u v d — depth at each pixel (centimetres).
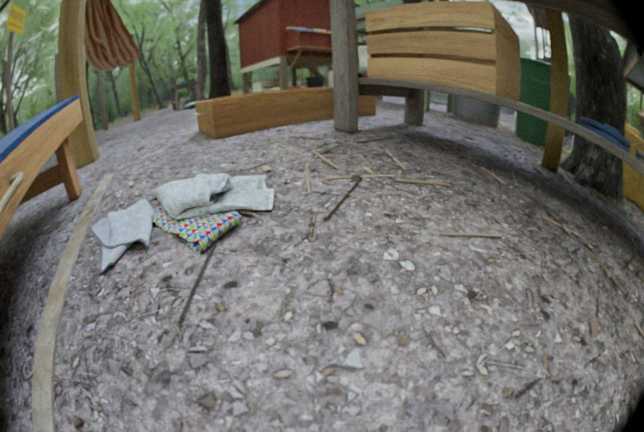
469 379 13.9
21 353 11.4
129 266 27.5
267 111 95.6
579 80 39.5
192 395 14.5
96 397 11.9
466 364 15.1
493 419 10.2
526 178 50.3
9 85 50.6
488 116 131.8
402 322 20.0
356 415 13.3
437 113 165.2
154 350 17.6
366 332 19.6
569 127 26.6
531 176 52.1
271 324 20.8
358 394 14.8
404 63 61.5
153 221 36.0
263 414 13.7
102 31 106.7
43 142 27.3
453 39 44.5
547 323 15.6
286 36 290.4
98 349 16.3
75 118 45.3
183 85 347.2
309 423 13.1
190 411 13.2
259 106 92.7
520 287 20.7
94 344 16.6
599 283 16.3
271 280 25.7
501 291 21.0
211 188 37.8
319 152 64.5
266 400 14.7
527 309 18.0
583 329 12.5
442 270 25.1
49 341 14.5
